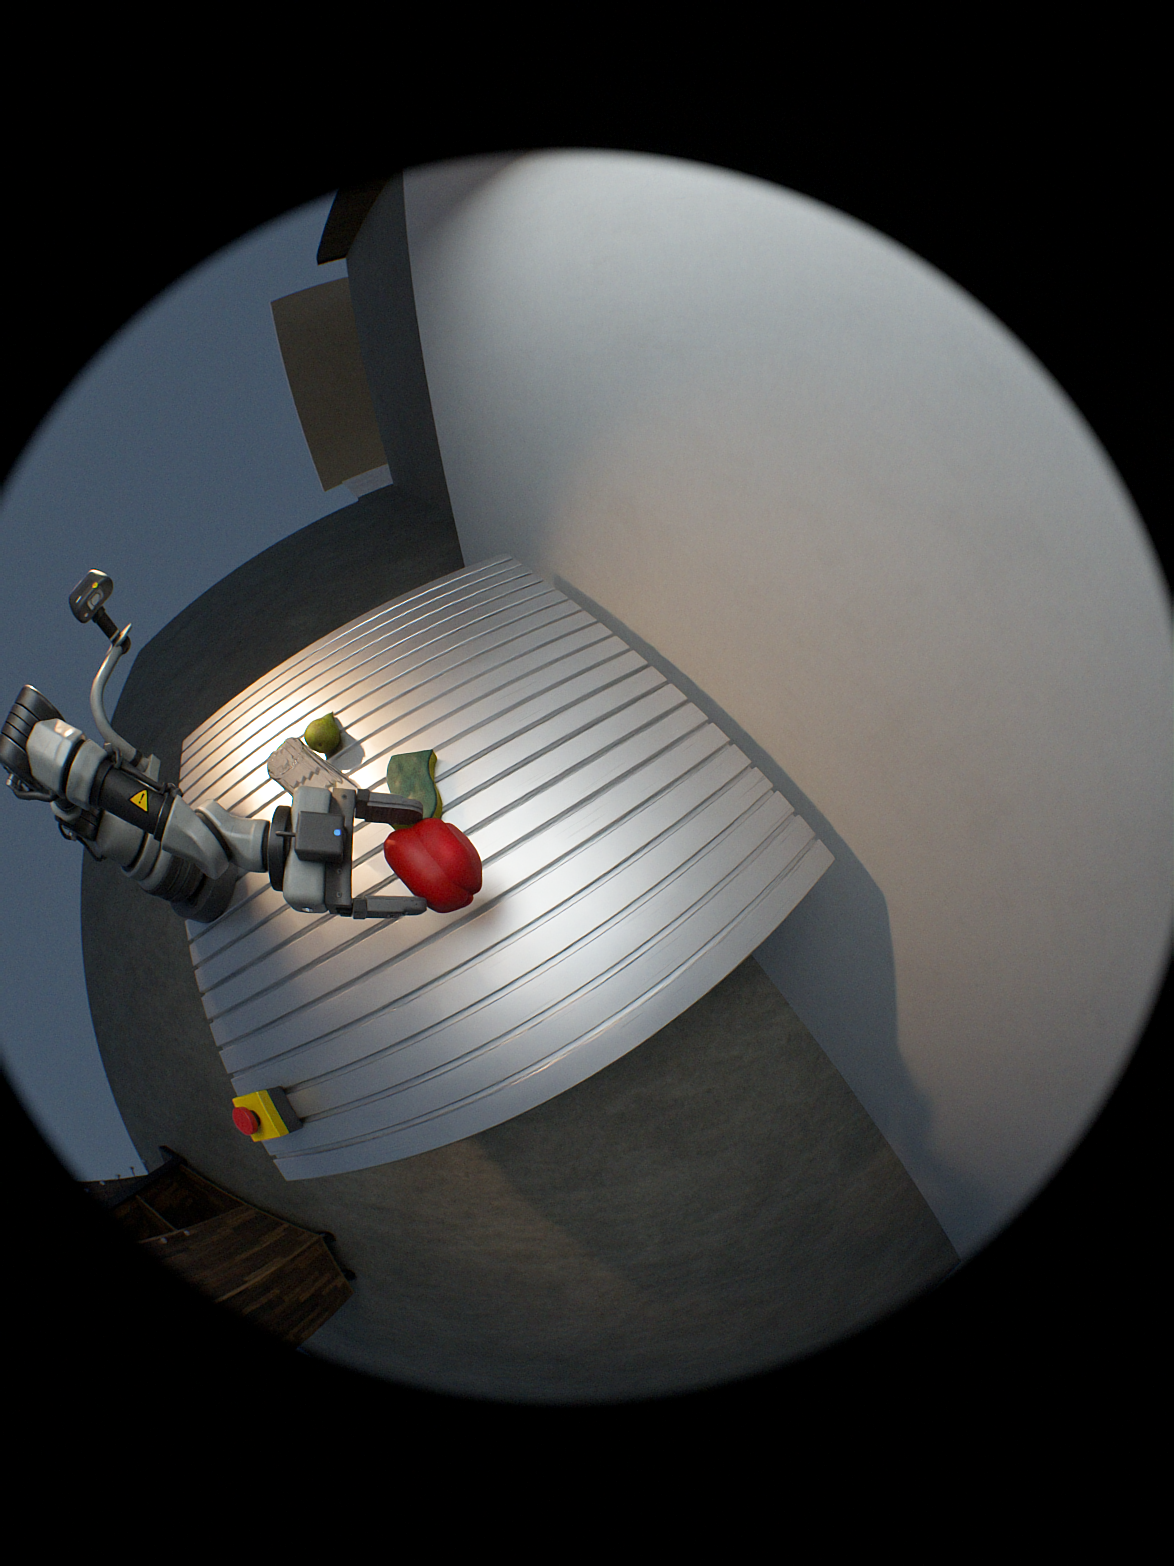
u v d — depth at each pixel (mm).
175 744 1562
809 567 339
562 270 170
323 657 645
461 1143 735
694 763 496
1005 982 208
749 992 960
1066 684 98
